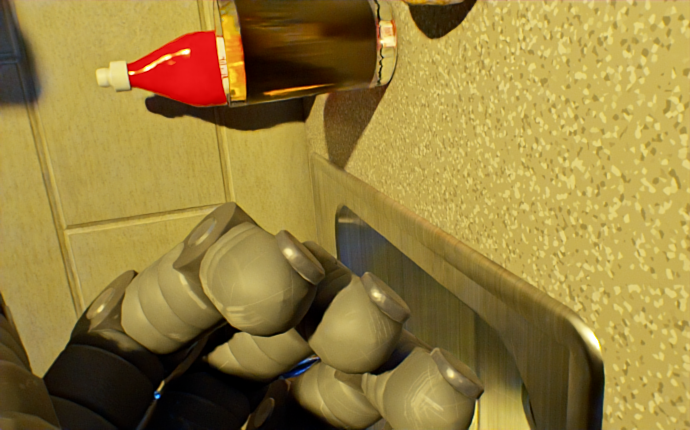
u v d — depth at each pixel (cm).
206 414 9.4
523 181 24.6
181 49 53.8
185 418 9.3
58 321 67.0
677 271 17.2
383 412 8.3
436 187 33.7
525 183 24.4
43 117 60.8
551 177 22.6
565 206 22.0
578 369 22.2
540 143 22.9
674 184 16.8
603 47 18.7
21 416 5.1
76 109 61.6
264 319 6.9
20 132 60.6
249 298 6.8
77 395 8.0
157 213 67.3
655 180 17.5
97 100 61.9
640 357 19.3
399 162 39.1
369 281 7.7
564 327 22.6
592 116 19.8
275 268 6.9
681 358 17.6
